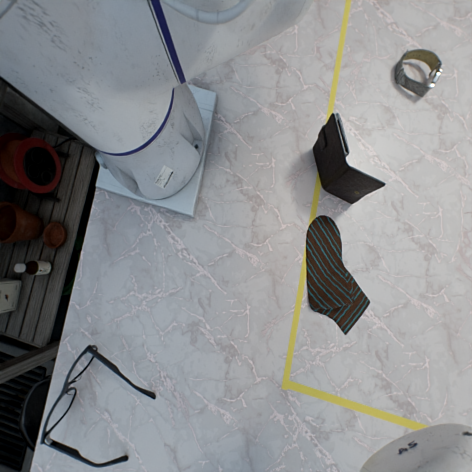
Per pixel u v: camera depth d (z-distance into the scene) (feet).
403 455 0.469
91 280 1.265
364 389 1.211
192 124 1.101
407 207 1.288
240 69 1.360
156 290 1.258
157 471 1.184
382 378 1.215
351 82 1.349
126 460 1.168
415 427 1.193
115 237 1.283
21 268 2.885
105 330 1.243
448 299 1.246
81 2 0.462
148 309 1.250
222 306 1.249
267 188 1.301
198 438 1.196
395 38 1.370
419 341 1.229
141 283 1.262
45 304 3.288
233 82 1.354
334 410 1.203
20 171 2.772
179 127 1.017
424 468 0.384
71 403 1.205
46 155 3.056
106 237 1.284
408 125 1.326
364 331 1.235
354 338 1.232
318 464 1.182
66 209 3.407
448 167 1.305
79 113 0.646
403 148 1.315
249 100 1.344
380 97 1.341
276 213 1.289
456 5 1.385
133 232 1.285
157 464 1.187
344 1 1.392
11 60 0.476
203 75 1.358
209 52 0.669
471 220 1.280
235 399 1.210
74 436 1.200
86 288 1.261
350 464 1.182
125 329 1.243
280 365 1.223
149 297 1.256
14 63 0.484
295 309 1.245
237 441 1.194
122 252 1.276
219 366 1.224
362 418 1.199
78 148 3.472
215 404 1.209
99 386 1.219
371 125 1.328
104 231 1.286
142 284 1.261
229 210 1.292
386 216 1.284
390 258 1.265
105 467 1.187
